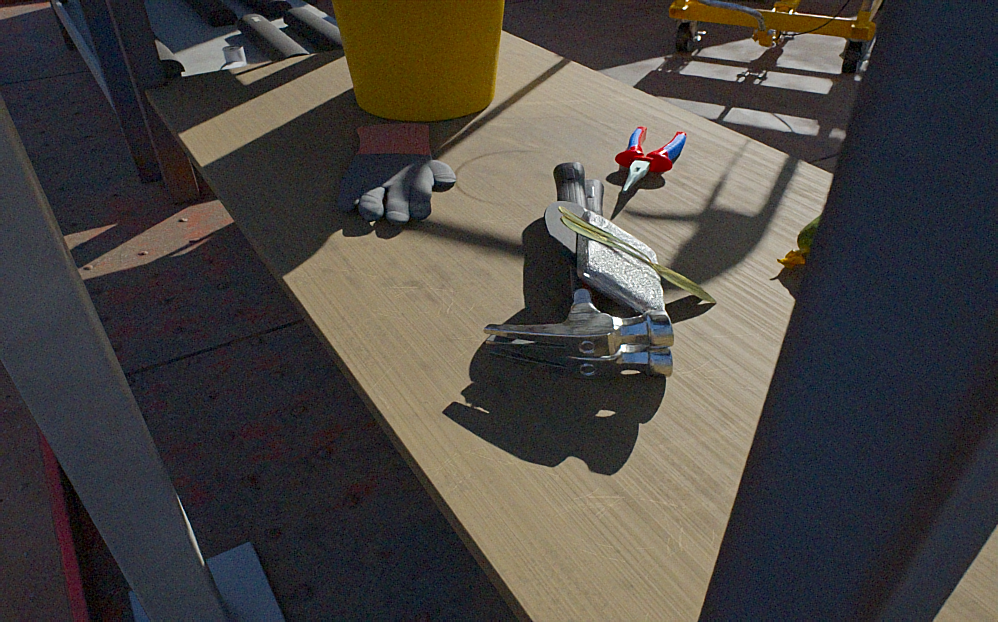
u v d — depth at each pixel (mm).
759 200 854
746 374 612
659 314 579
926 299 139
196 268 1144
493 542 483
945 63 122
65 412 447
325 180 912
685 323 669
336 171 932
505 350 631
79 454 468
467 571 706
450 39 978
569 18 2240
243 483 798
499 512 503
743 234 793
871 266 147
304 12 1726
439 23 958
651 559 471
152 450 496
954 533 172
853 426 165
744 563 217
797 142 1489
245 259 1163
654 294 656
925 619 213
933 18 121
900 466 157
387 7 942
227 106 1118
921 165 131
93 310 439
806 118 1588
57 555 840
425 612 671
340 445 841
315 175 924
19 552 844
